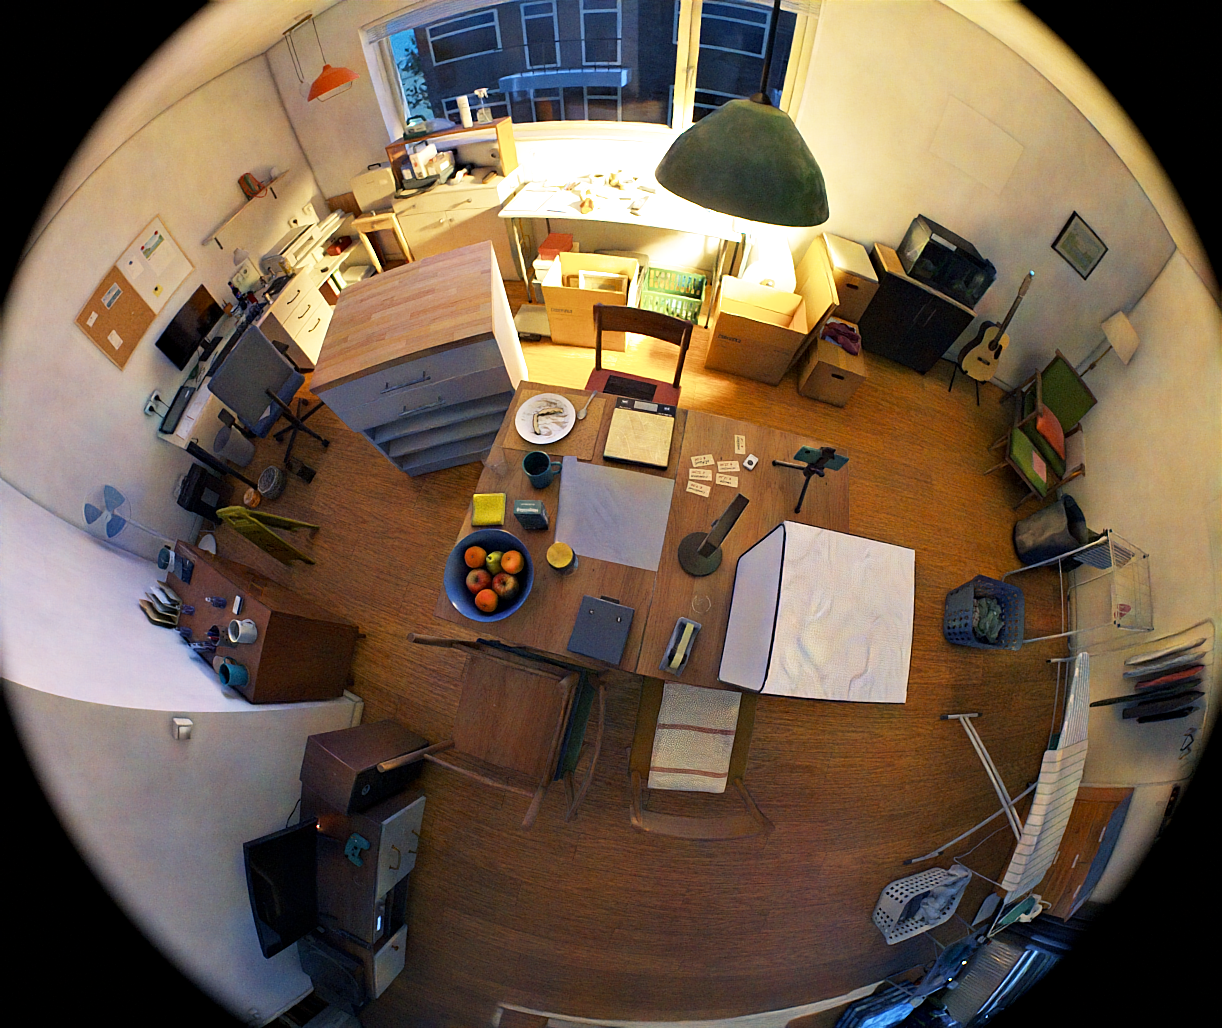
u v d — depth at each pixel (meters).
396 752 1.219
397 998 0.665
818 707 1.544
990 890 0.769
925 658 1.587
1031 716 1.321
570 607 1.030
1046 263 1.162
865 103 1.025
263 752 0.854
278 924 0.395
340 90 1.179
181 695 0.593
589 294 1.910
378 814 0.987
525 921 1.119
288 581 1.772
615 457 1.162
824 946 0.928
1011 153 0.721
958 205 1.288
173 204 0.787
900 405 2.200
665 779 1.075
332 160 1.777
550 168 1.983
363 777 0.958
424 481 2.001
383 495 1.972
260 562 1.809
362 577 1.796
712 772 1.078
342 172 1.913
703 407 2.159
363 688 1.577
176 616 0.940
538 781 1.446
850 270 1.744
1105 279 0.813
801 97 1.235
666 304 2.445
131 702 0.353
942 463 2.034
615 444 1.177
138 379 1.098
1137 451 0.954
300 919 0.517
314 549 1.849
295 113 1.227
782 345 1.908
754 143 0.397
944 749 1.367
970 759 1.308
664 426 1.200
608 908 1.169
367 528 1.899
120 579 0.824
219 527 1.893
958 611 1.543
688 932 1.087
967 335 2.116
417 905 1.100
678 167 0.476
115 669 0.380
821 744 1.471
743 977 0.894
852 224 1.810
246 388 1.388
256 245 1.714
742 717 1.158
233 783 0.659
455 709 1.565
